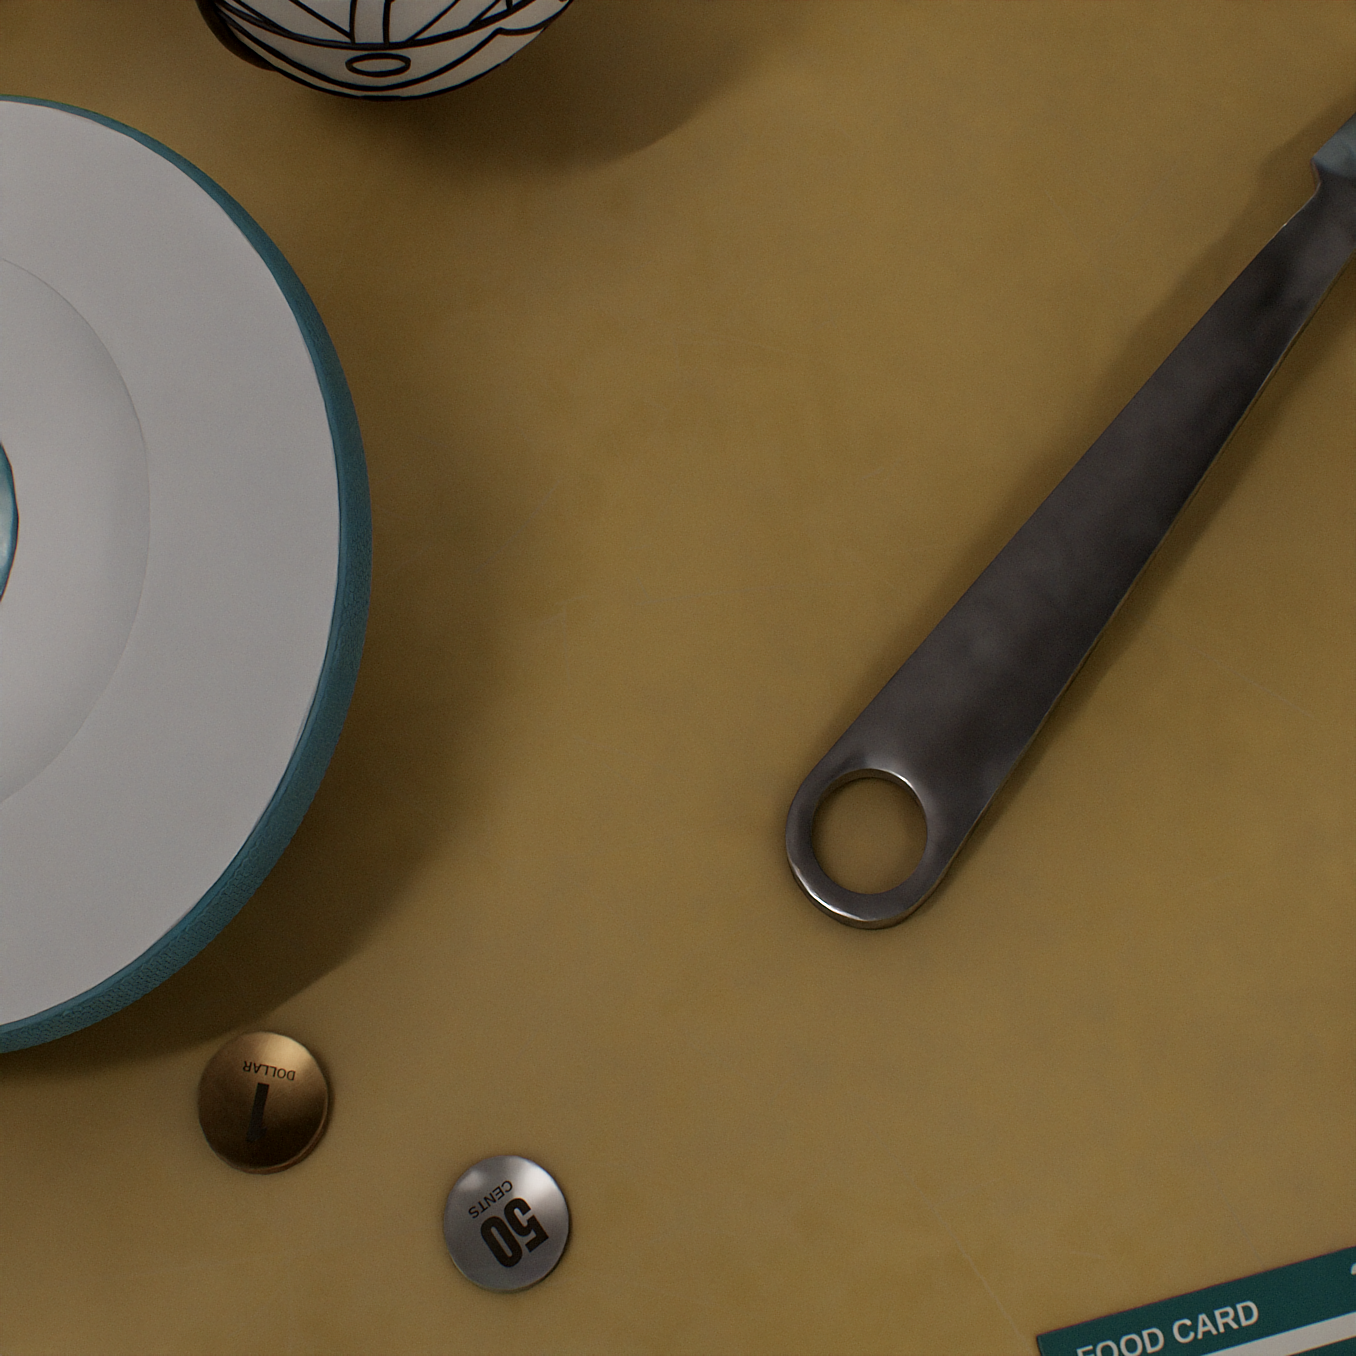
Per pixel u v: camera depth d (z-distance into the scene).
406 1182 0.624
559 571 0.672
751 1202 0.624
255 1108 0.626
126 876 0.587
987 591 0.658
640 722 0.660
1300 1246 0.622
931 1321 0.616
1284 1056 0.636
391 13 0.630
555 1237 0.618
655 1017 0.637
